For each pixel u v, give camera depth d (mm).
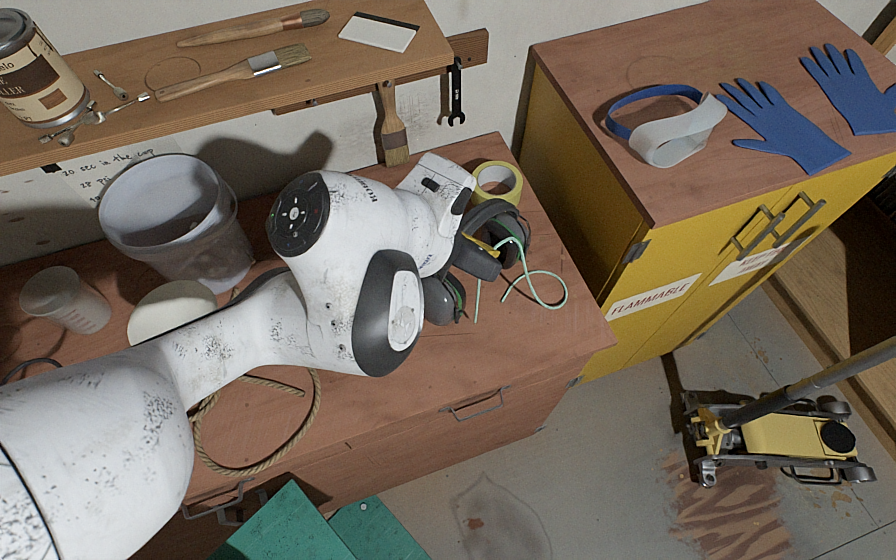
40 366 845
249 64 637
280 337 433
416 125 1013
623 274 903
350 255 383
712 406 1533
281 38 679
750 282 1272
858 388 1636
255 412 801
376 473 1207
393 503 1557
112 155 823
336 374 829
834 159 772
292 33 684
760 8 970
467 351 845
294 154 968
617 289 962
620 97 855
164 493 248
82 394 234
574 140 913
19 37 529
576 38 935
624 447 1628
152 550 1071
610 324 1157
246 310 435
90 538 216
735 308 1865
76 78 607
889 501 1536
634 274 923
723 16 959
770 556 1469
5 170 585
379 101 930
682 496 1553
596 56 908
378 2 716
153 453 242
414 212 452
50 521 203
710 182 760
